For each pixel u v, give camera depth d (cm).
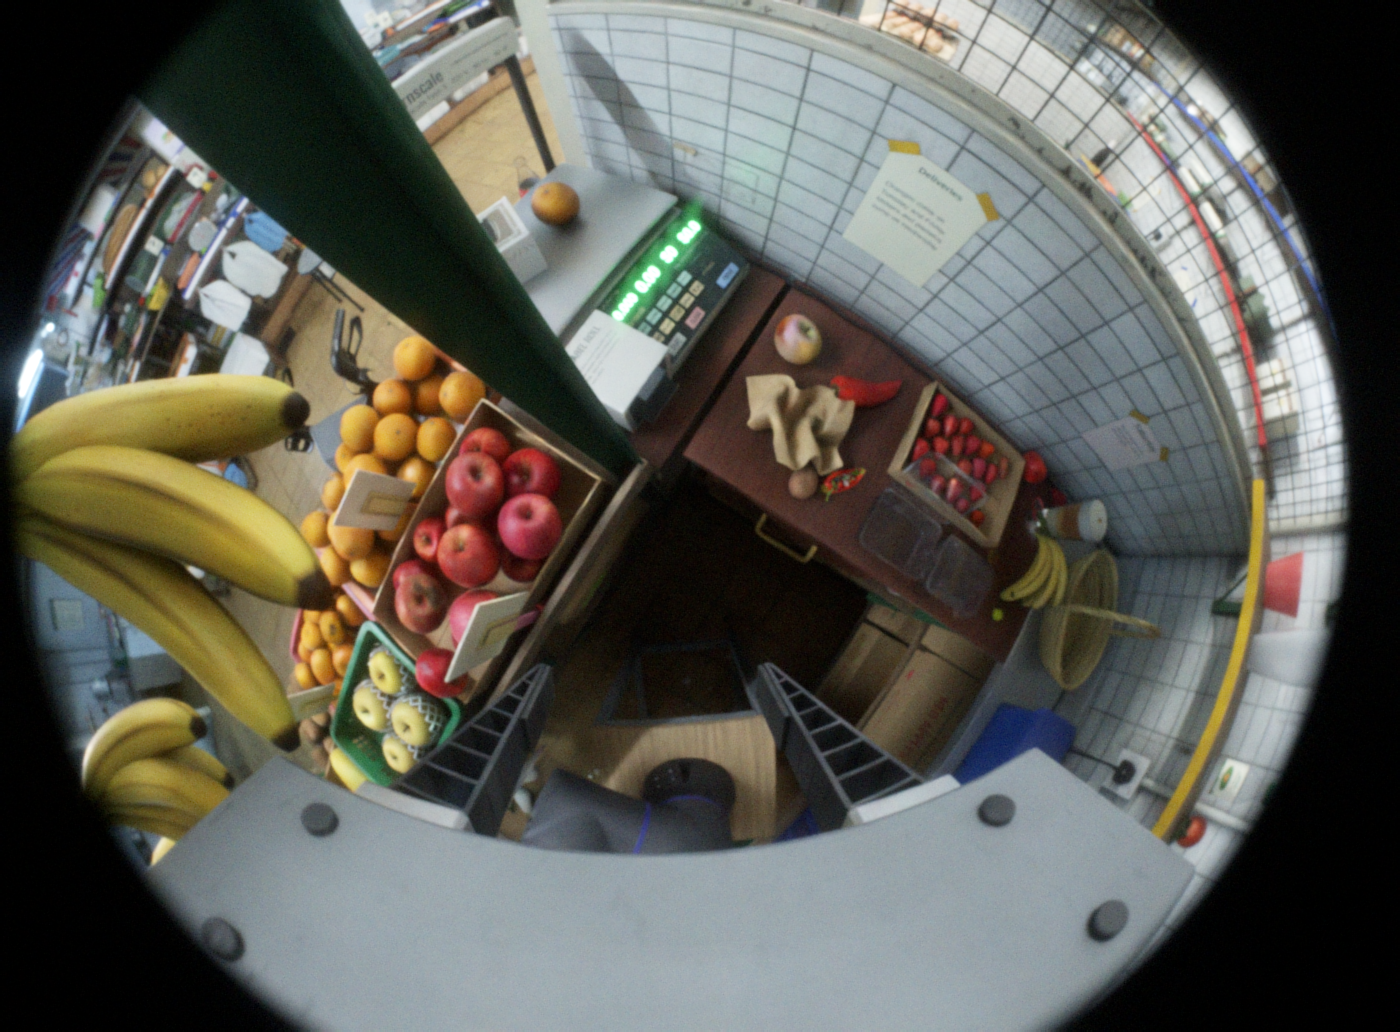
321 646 51.6
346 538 44.7
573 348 50.2
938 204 34.0
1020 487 58.4
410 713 42.1
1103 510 42.3
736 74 31.2
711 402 98.5
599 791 48.9
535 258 47.4
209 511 5.8
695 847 41.6
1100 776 28.8
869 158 34.4
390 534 51.3
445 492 50.8
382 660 43.6
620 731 67.8
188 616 5.3
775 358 62.1
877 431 60.3
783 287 65.7
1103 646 44.7
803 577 141.2
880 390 57.5
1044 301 33.6
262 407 8.2
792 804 85.1
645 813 46.9
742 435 60.7
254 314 149.7
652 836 42.8
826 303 62.8
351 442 49.6
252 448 8.6
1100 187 16.1
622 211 52.0
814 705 9.9
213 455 7.2
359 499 38.7
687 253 56.1
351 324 77.4
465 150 177.1
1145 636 32.7
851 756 7.7
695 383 61.9
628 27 27.7
